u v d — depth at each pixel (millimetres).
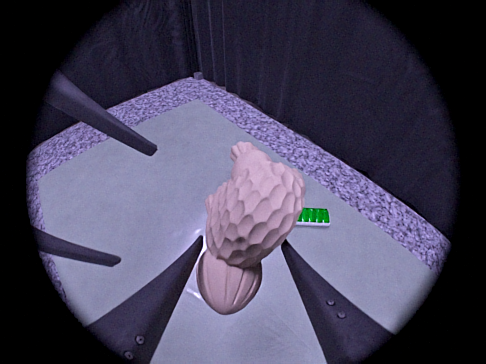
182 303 411
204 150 716
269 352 356
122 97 914
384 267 467
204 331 378
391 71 442
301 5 497
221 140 754
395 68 429
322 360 343
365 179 655
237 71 875
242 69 837
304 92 679
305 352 355
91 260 71
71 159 671
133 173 638
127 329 53
